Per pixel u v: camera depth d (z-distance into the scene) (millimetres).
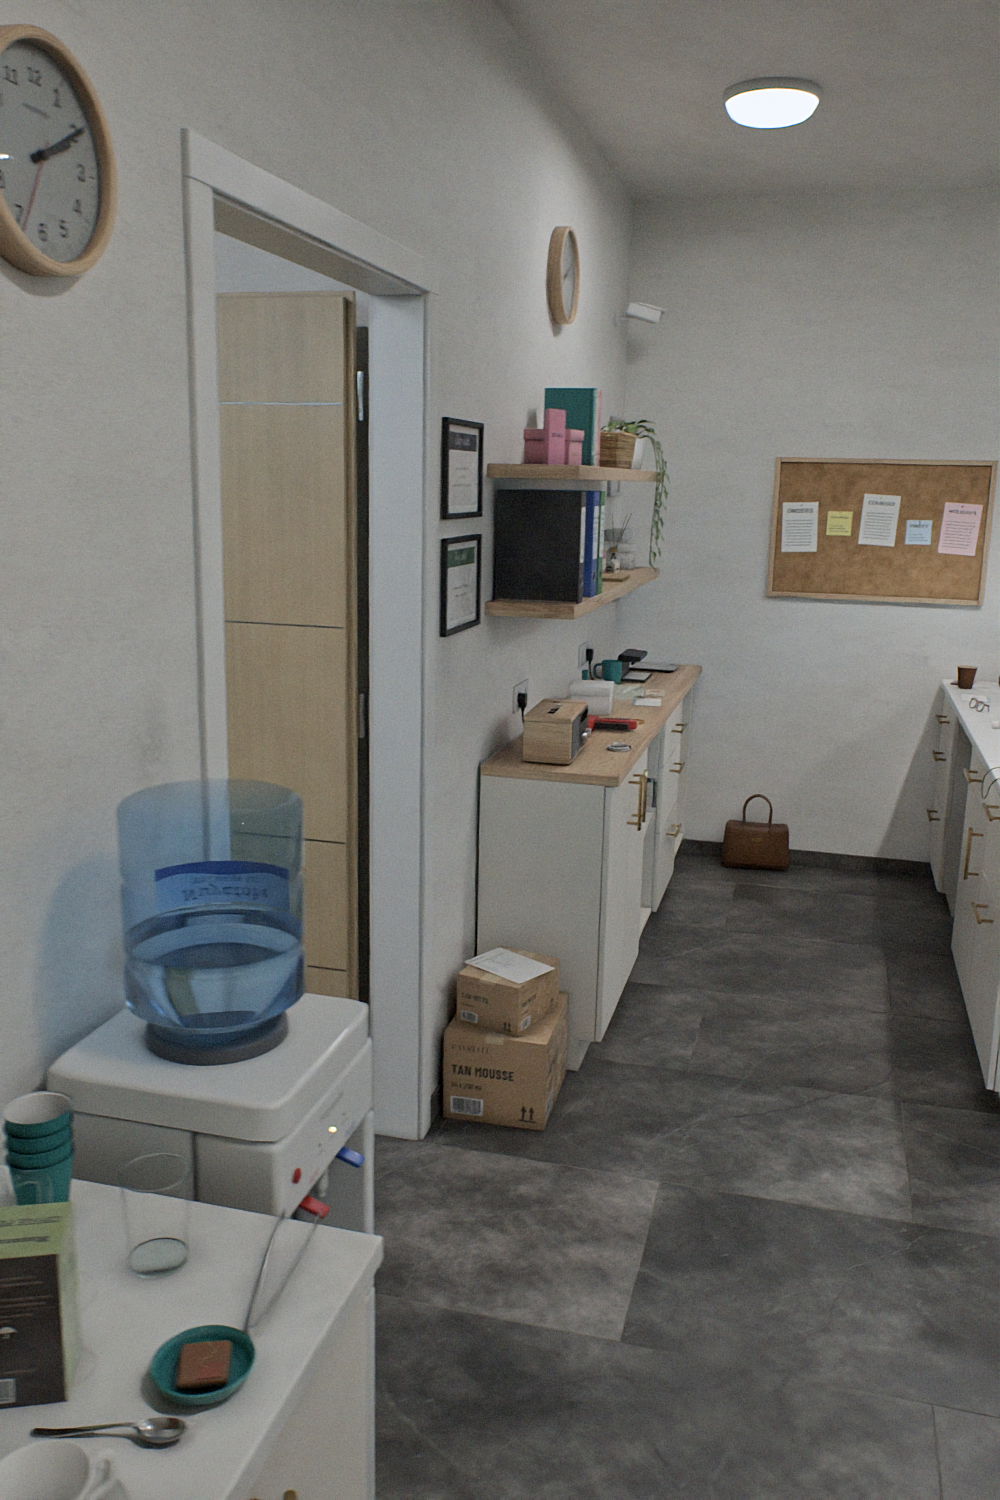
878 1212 2905
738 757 5537
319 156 2152
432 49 2666
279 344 2813
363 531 3023
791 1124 3296
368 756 3142
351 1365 1326
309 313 2780
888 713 5328
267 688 2996
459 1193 2942
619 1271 2666
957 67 3467
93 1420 1067
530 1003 3259
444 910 3257
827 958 4461
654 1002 4049
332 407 2810
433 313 2763
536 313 3726
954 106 3821
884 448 5117
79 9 1471
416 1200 2910
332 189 2216
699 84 3668
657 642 5527
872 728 5358
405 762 2966
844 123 4027
